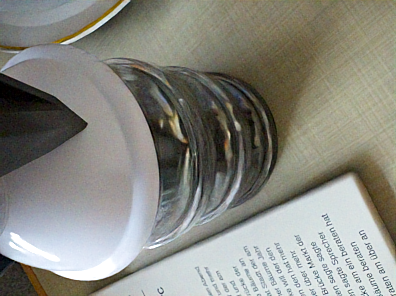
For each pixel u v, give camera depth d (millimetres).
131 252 103
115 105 93
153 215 100
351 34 154
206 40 183
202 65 187
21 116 63
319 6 157
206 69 187
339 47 157
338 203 163
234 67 180
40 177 85
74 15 207
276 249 182
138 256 235
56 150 86
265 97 176
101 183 91
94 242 97
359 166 164
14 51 222
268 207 188
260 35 171
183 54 191
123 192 95
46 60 98
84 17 201
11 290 368
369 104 157
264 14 168
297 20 162
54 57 98
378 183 162
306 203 170
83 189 89
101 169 90
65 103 89
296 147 175
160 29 194
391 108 153
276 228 179
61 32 208
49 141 71
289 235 177
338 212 164
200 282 207
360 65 155
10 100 74
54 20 214
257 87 177
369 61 153
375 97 155
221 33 179
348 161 166
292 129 174
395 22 146
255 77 176
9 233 89
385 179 160
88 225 93
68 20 209
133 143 93
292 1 162
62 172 86
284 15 164
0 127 54
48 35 214
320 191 166
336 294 173
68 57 97
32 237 91
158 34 195
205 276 205
